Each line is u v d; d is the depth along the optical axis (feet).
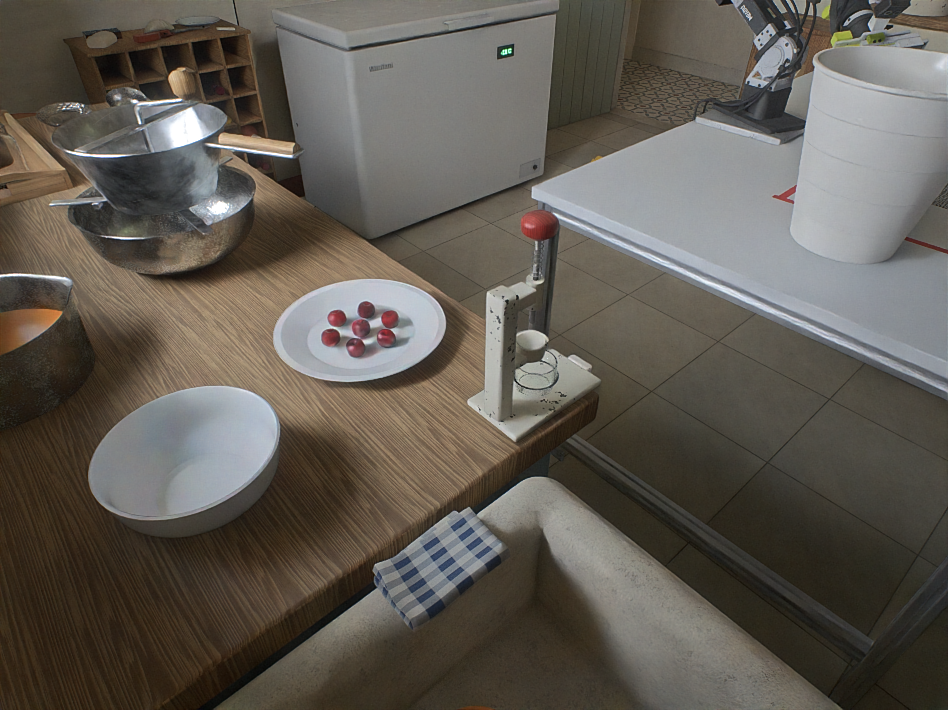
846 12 4.045
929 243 3.468
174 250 2.676
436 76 8.193
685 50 16.080
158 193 2.621
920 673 4.292
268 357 2.490
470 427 2.196
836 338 3.019
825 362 6.945
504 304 1.855
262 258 3.099
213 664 1.549
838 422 6.204
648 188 4.007
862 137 2.845
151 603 1.669
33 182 3.571
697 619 1.650
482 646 2.042
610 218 3.668
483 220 9.569
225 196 3.254
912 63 3.215
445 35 7.985
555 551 1.922
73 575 1.731
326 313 2.687
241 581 1.722
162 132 2.983
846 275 3.190
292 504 1.928
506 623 2.101
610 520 5.257
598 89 13.050
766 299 3.138
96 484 1.708
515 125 9.618
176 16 7.779
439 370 2.438
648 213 3.724
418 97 8.160
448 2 8.578
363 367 2.410
